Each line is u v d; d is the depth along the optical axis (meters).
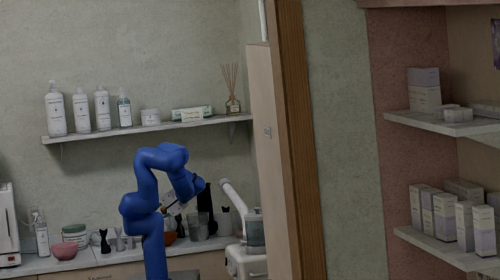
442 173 3.237
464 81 3.127
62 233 5.730
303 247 3.186
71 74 5.908
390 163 3.205
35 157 5.909
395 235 3.227
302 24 3.131
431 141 3.223
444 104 3.221
